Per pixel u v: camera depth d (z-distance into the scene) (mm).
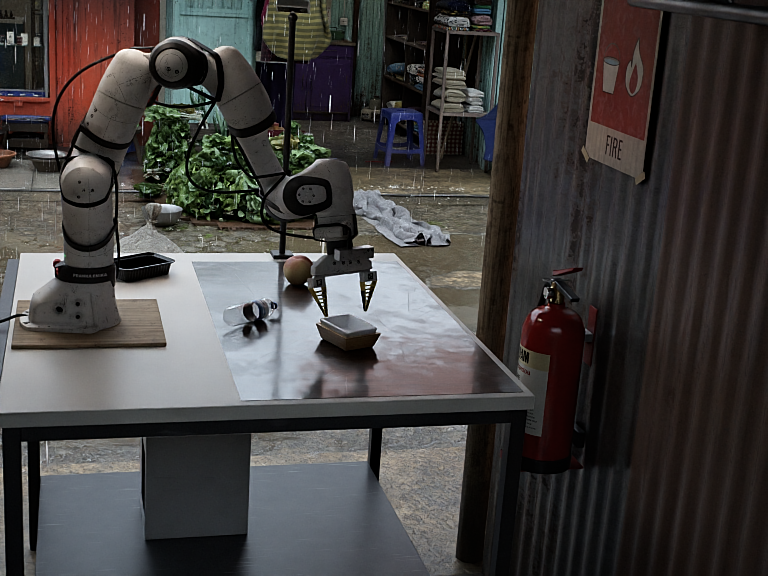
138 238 5273
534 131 3081
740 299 2135
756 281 2099
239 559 3047
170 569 2975
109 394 2303
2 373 2372
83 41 9643
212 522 3144
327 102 12170
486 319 3353
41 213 7583
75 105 9735
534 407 2699
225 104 2536
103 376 2393
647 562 2504
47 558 2986
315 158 8162
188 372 2447
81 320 2628
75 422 2221
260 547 3114
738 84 2150
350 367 2539
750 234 2101
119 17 9673
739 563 2147
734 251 2165
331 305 2965
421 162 10054
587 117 2770
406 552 3141
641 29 2488
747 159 2120
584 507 2805
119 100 2515
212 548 3092
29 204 7801
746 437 2123
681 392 2344
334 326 2648
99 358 2492
